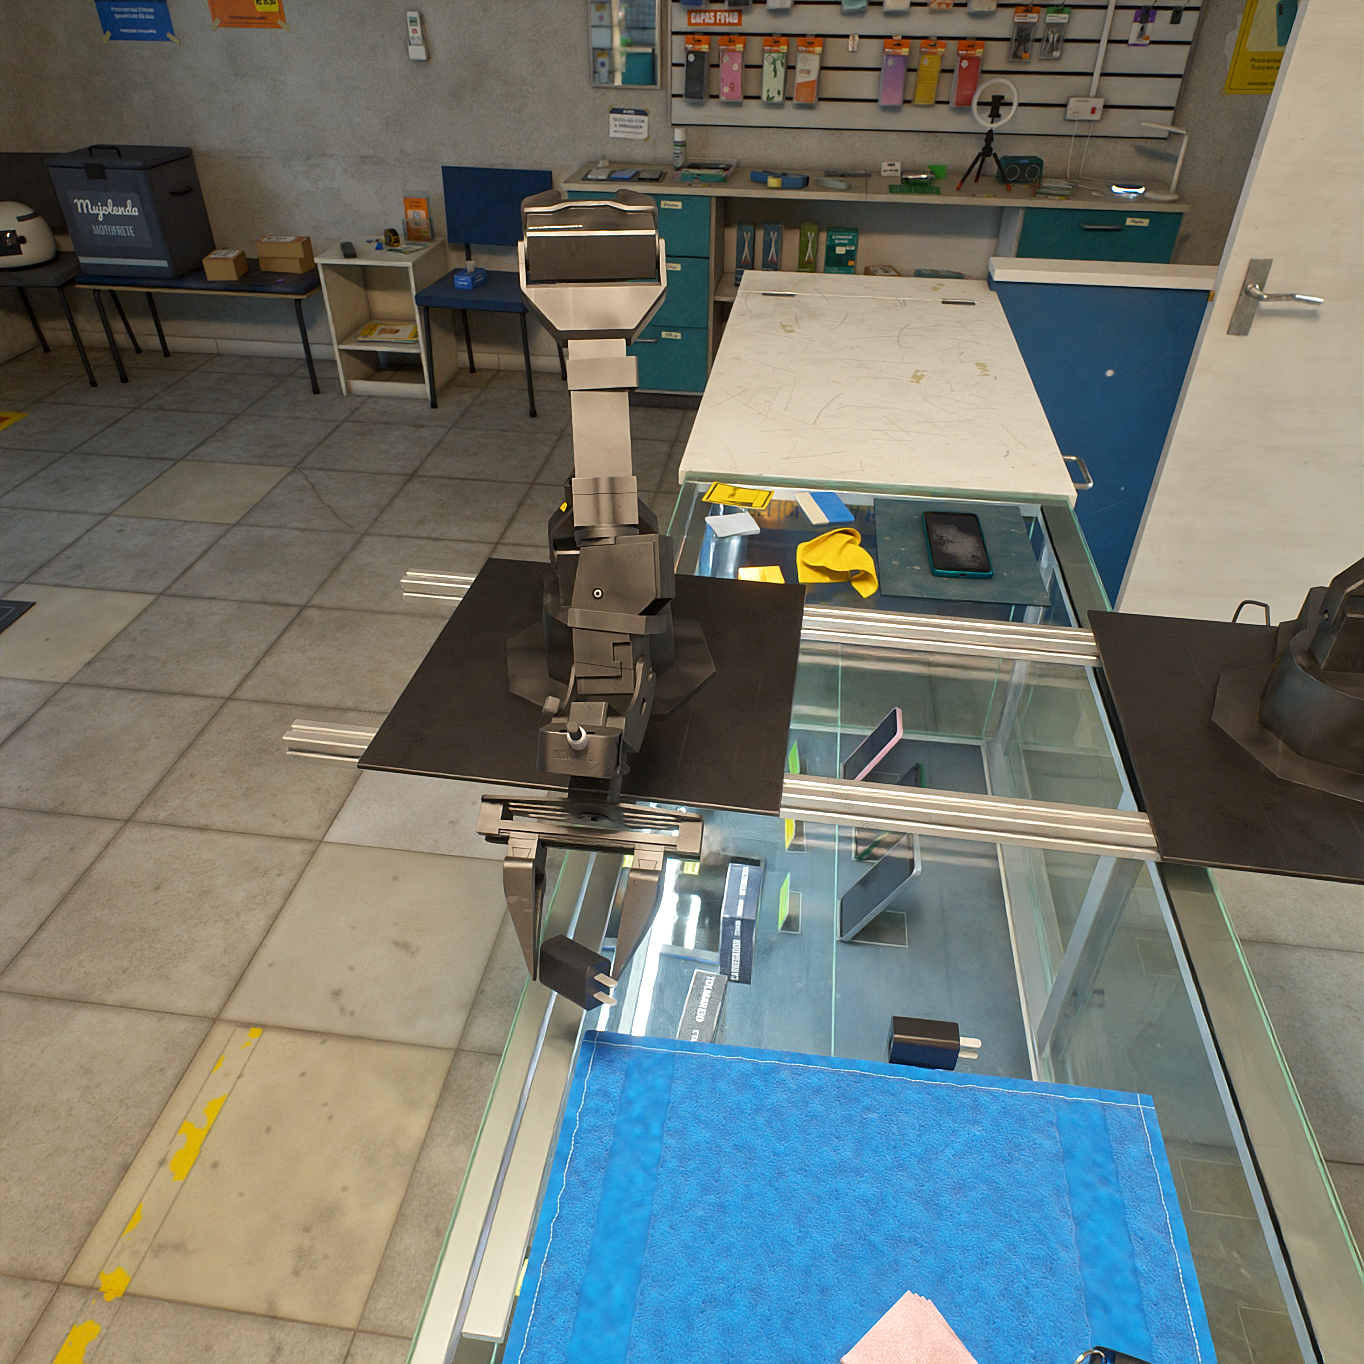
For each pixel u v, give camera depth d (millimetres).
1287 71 1814
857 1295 581
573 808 675
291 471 3684
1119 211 3496
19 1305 1441
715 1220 615
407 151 4084
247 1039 1791
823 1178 636
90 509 3430
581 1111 671
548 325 700
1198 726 953
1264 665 1019
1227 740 933
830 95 3754
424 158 4091
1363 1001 1873
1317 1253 613
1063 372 2344
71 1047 1775
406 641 2803
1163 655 1047
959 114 3734
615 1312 573
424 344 4124
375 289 4380
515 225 4054
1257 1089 700
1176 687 1003
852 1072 695
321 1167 1606
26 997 1858
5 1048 1773
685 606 1117
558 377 4490
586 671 713
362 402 4232
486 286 4008
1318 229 1956
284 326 4593
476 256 4293
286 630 2843
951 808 869
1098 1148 653
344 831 2208
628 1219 615
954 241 3997
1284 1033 1816
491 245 4258
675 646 1038
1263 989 1892
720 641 1062
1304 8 1766
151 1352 1395
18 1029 1804
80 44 4012
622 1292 582
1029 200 3503
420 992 1873
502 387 4385
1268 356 2104
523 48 3814
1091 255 3590
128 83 4074
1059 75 3627
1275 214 1949
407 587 1174
